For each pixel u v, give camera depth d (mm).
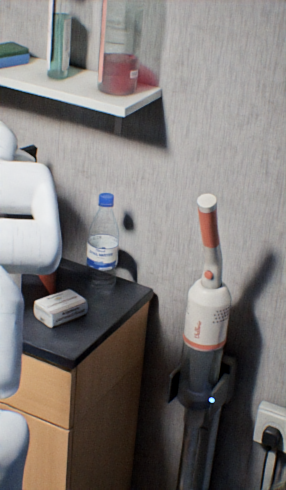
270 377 2050
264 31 1755
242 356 2064
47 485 2016
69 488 2013
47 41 1986
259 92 1808
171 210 2004
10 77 1887
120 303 2016
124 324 2017
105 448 2126
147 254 2077
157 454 2292
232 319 2039
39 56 2010
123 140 1993
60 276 2094
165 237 2038
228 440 2172
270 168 1859
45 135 2082
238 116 1848
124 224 2075
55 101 2035
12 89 2076
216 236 1795
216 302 1876
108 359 1995
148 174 1997
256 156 1863
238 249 1964
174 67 1872
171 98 1902
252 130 1846
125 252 2103
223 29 1792
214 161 1911
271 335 2008
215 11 1785
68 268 2127
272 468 2128
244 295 2001
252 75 1801
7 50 1935
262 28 1755
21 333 1447
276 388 2054
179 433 2233
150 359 2187
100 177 2057
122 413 2157
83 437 1997
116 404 2108
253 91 1813
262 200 1895
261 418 2060
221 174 1915
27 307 1973
